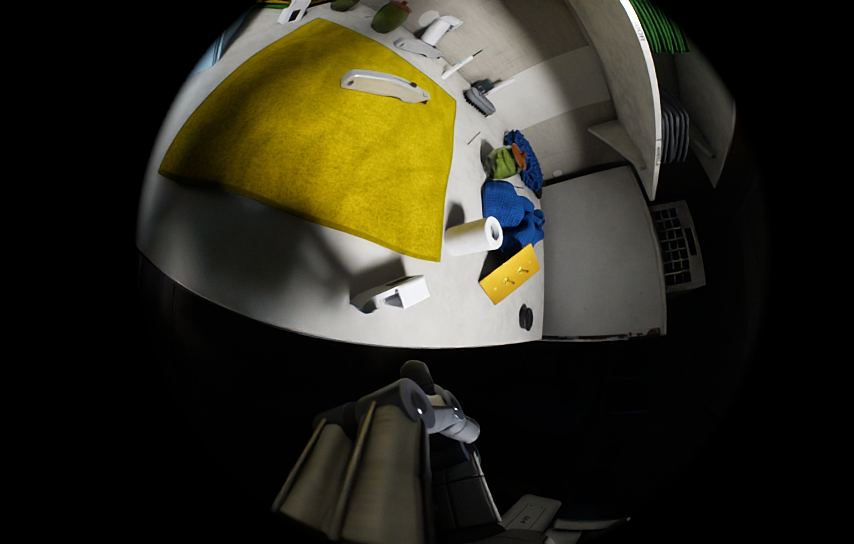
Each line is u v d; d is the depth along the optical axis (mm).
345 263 179
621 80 232
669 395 916
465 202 345
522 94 482
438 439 63
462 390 1447
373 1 170
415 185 258
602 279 541
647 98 170
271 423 284
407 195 246
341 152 180
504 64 391
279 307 122
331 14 121
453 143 340
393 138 238
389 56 238
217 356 313
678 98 184
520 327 445
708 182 359
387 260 217
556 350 650
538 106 511
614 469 794
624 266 495
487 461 1520
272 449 172
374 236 203
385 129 229
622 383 4817
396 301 194
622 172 561
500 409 1259
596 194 633
